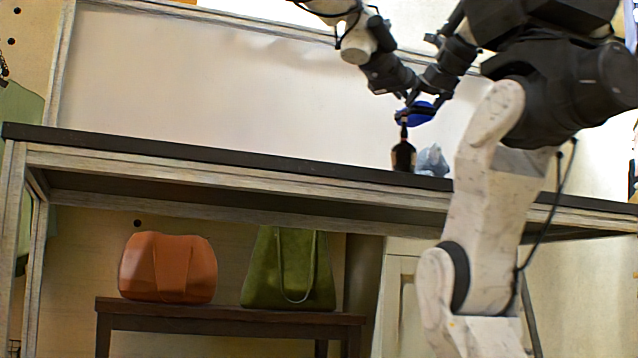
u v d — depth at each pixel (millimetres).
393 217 1929
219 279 2502
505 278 1140
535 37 985
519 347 1092
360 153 2147
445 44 1468
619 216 1587
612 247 5188
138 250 2009
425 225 2106
